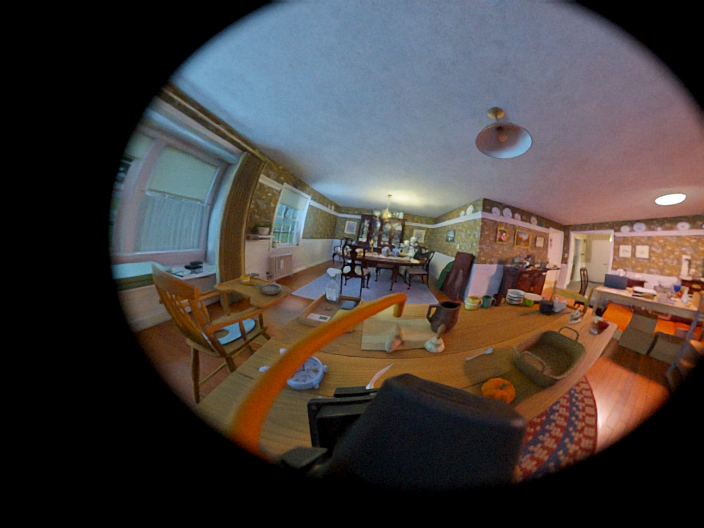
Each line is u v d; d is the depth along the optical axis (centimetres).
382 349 36.5
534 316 63.1
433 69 35.0
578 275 353.4
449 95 53.3
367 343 38.3
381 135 101.8
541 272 218.6
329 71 29.8
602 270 292.7
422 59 28.9
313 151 118.3
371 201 369.5
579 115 36.0
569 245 294.4
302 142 97.0
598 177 82.1
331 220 412.2
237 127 44.6
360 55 23.9
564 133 55.7
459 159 134.8
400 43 19.6
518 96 42.1
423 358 34.3
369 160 150.9
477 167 145.1
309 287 183.3
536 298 89.6
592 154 60.2
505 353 34.6
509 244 256.0
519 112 54.2
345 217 464.3
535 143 78.9
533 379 18.1
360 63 28.8
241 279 42.5
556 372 18.1
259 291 44.6
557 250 320.9
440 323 52.2
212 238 70.6
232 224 77.0
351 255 209.3
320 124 76.2
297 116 59.8
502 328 54.6
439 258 418.5
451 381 23.2
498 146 69.7
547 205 209.3
